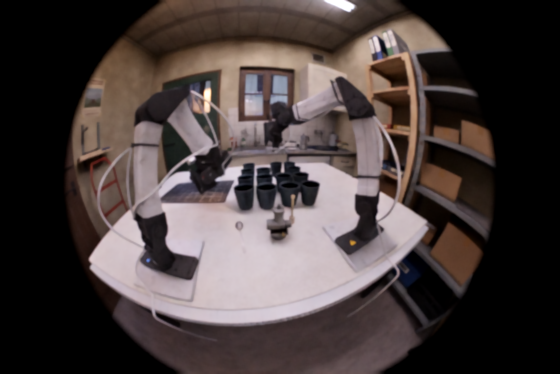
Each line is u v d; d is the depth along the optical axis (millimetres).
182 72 1127
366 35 694
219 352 260
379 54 521
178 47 875
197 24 575
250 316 164
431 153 572
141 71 659
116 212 649
